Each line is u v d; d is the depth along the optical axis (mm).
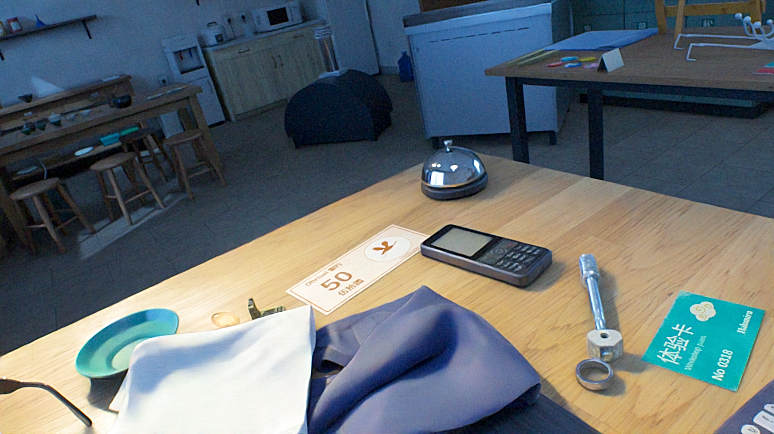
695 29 1923
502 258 442
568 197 546
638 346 336
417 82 3316
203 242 2918
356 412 315
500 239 471
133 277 2692
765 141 2602
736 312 343
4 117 4592
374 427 286
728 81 1312
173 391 372
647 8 3083
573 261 438
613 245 447
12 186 3780
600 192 541
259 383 362
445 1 4235
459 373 317
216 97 5717
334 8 5965
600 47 1957
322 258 536
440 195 600
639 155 2765
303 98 3998
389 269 488
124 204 3385
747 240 413
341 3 5999
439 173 595
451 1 4268
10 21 4673
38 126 3483
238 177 3891
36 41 4937
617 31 2174
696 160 2570
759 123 2820
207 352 397
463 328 345
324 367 380
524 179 610
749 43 1589
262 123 5436
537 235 489
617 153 2848
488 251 457
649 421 284
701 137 2810
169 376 383
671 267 403
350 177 3382
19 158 3341
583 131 3266
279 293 491
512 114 2077
